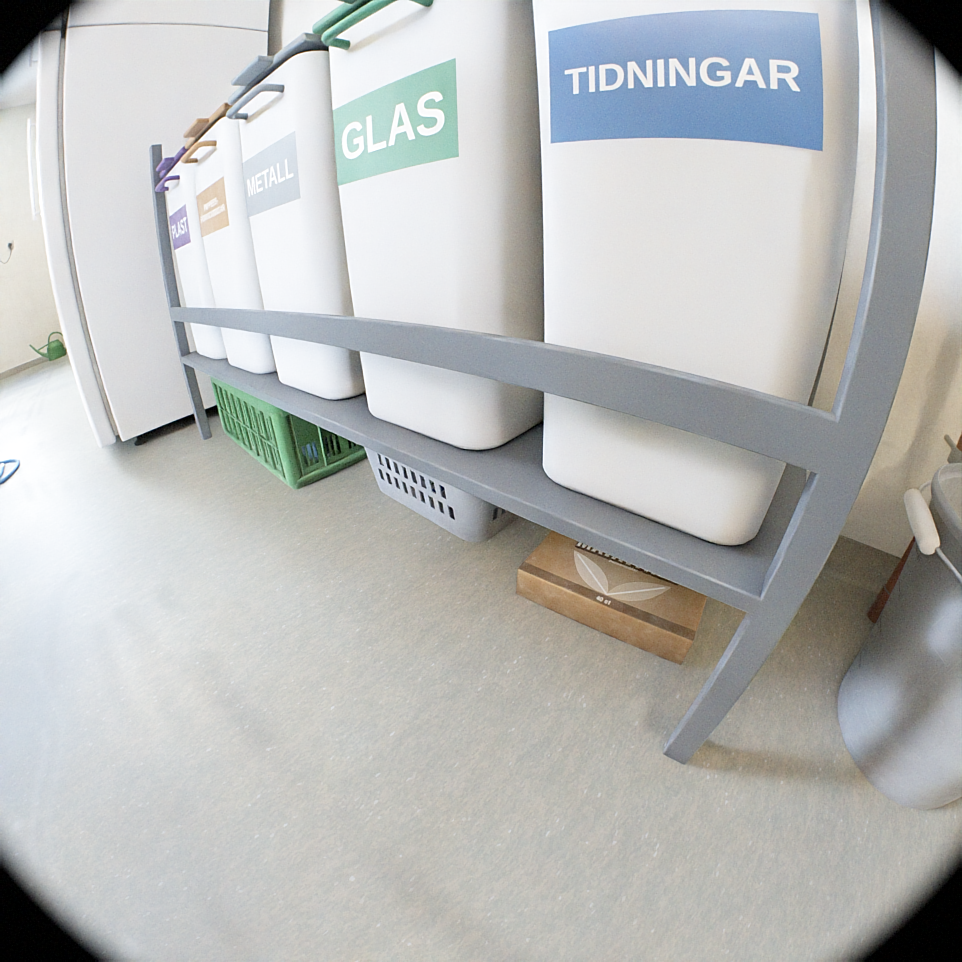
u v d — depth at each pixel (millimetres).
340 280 425
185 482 744
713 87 139
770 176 147
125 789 251
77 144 500
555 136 202
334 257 409
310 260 405
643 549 257
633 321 230
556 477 320
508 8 190
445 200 270
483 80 216
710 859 227
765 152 142
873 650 285
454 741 344
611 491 292
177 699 351
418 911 211
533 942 189
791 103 121
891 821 198
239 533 609
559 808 286
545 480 332
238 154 436
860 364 139
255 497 699
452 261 292
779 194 148
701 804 271
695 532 260
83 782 240
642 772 307
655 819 267
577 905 212
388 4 185
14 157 1603
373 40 231
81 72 414
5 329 2140
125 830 216
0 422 1202
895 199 100
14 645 352
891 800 215
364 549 585
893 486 411
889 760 222
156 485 733
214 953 150
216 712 347
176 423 1023
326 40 225
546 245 249
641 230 202
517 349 257
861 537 462
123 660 380
